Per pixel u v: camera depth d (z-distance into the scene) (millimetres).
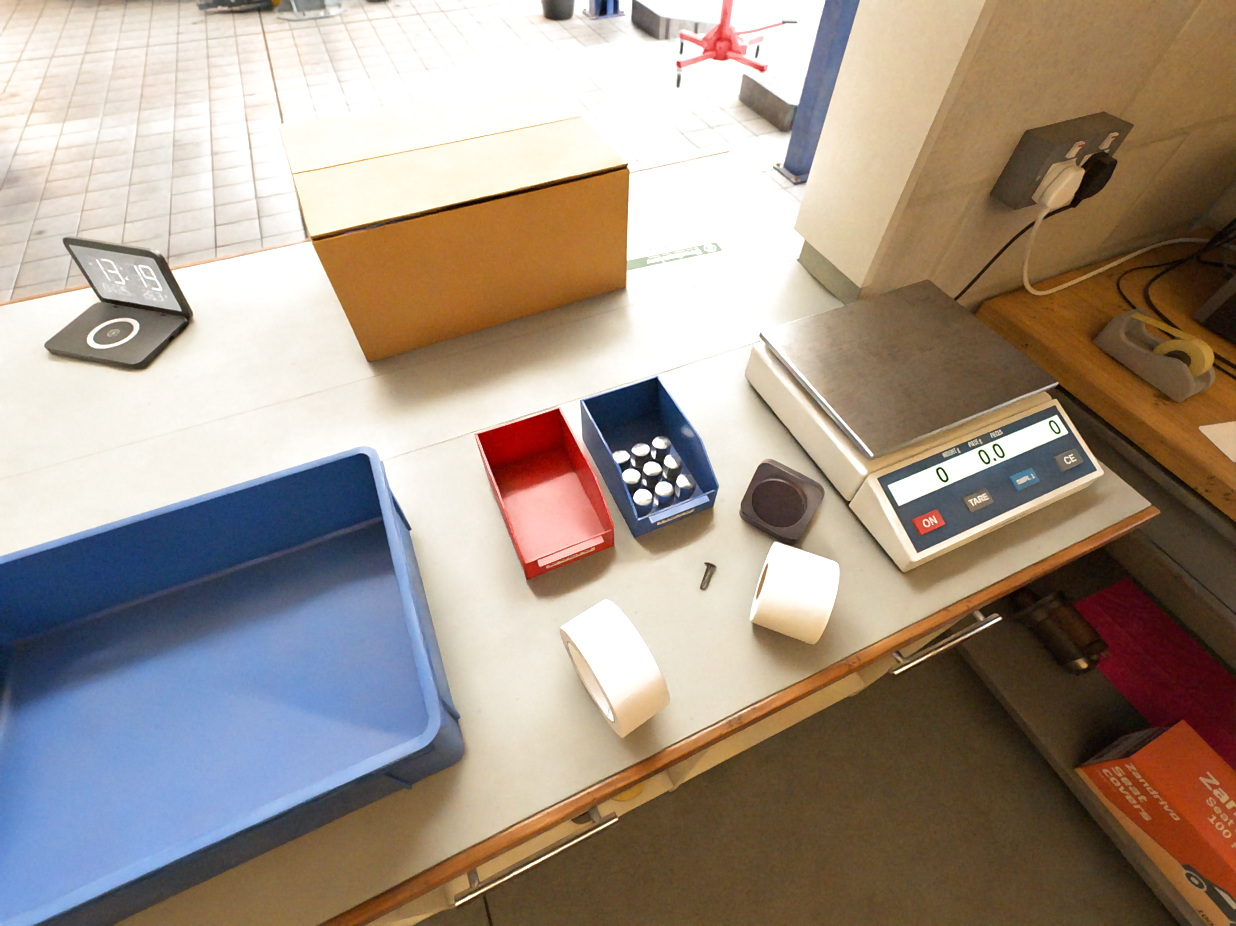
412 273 737
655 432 732
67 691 534
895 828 1278
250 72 3847
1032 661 1347
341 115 838
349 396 769
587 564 621
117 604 580
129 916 434
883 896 1205
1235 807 1035
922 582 612
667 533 645
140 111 3464
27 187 2915
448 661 557
